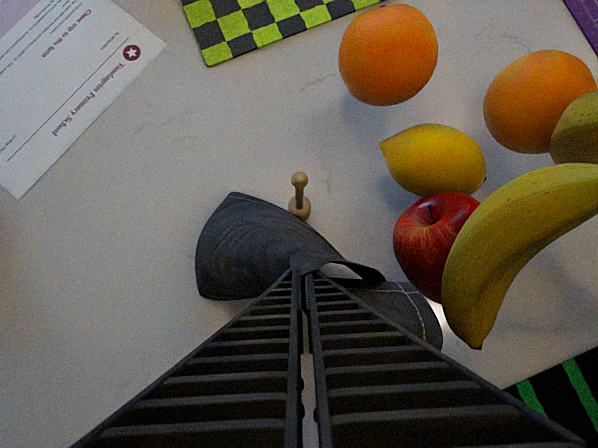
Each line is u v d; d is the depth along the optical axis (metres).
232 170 0.402
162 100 0.417
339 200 0.395
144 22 0.433
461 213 0.272
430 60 0.306
